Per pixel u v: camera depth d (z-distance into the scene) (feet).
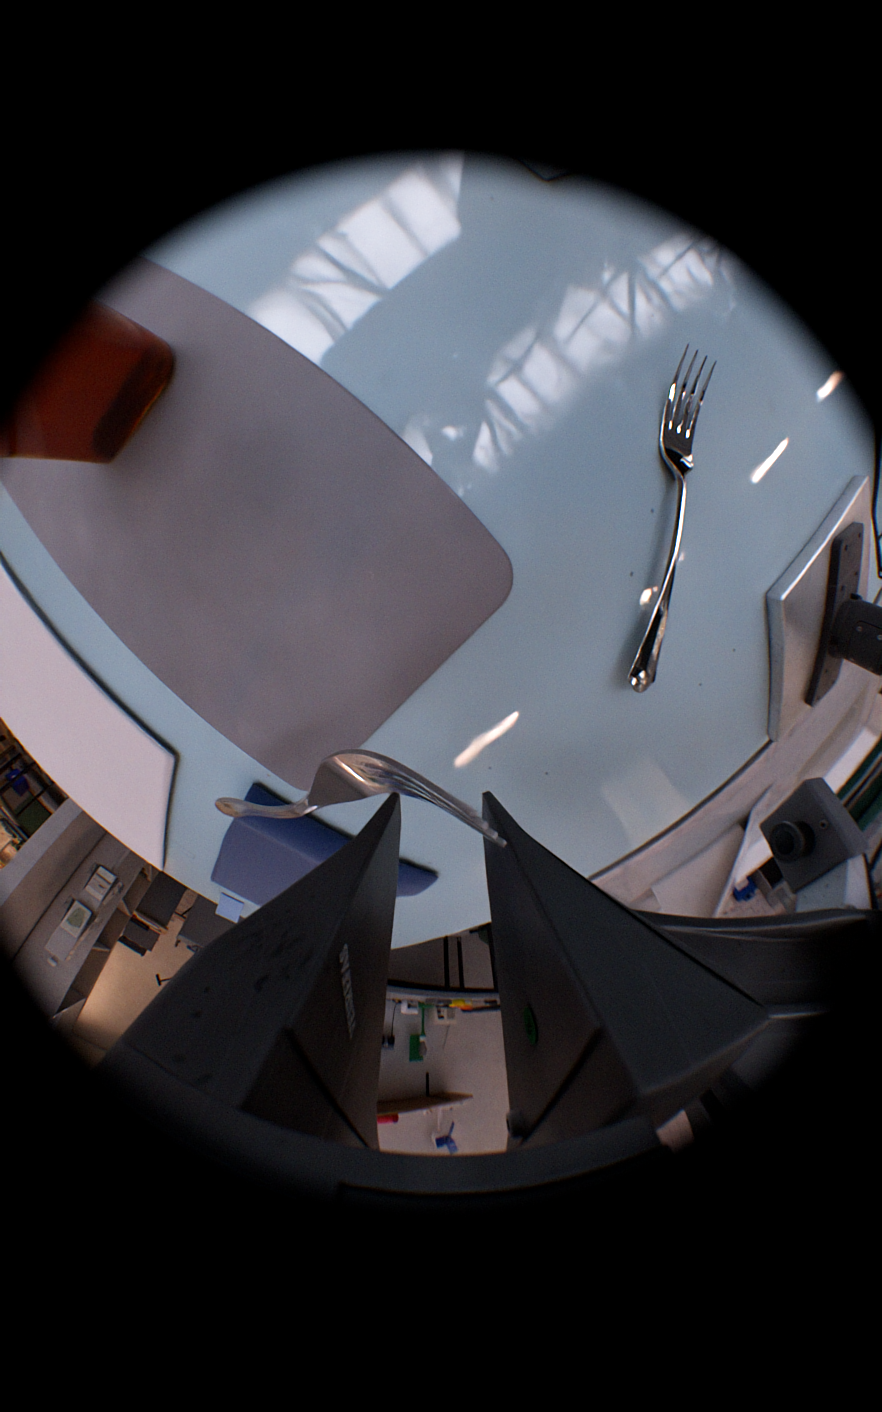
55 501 0.285
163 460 0.319
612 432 0.337
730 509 0.369
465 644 0.524
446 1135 1.868
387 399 0.326
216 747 0.648
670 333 0.221
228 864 0.950
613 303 0.215
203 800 0.770
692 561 0.432
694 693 0.586
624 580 0.461
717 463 0.330
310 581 0.457
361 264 0.198
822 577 0.353
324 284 0.212
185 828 0.881
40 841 1.483
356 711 0.586
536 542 0.436
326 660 0.529
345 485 0.385
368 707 0.581
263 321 0.232
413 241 0.178
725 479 0.342
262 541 0.418
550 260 0.187
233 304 0.202
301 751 0.641
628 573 0.454
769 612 0.459
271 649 0.515
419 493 0.396
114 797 0.789
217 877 1.053
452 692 0.572
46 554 0.342
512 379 0.308
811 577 0.360
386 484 0.388
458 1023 4.332
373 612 0.487
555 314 0.243
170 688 0.553
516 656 0.536
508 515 0.416
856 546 0.262
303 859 0.876
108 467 0.294
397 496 0.397
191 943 5.228
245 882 1.037
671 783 0.757
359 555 0.440
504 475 0.385
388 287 0.226
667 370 0.262
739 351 0.195
